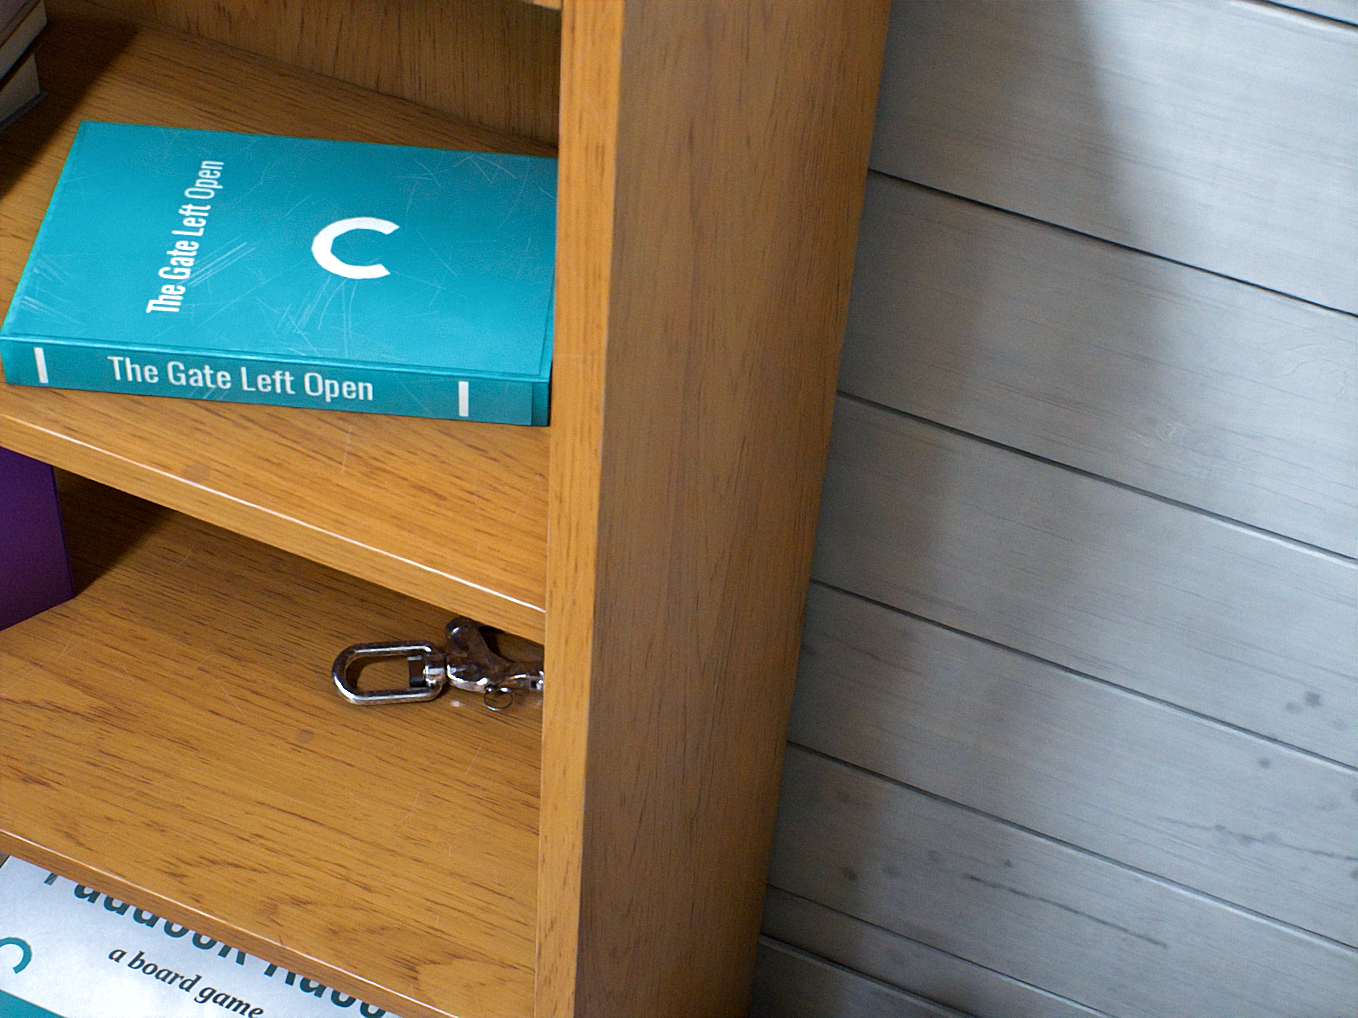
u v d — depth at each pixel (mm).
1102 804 1341
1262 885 1331
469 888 1206
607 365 807
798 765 1424
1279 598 1189
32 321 985
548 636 913
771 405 1060
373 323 996
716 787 1225
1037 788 1354
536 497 967
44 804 1228
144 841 1215
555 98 1114
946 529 1252
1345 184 1021
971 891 1436
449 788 1250
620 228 771
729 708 1191
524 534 952
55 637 1308
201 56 1167
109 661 1298
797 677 1375
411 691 1284
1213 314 1094
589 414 824
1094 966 1435
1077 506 1203
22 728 1262
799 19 895
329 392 988
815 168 995
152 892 1194
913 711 1354
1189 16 1000
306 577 1349
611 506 868
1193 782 1299
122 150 1069
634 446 871
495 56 1112
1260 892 1335
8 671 1289
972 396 1185
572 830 989
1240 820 1304
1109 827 1351
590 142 745
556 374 818
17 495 1254
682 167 814
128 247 1022
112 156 1065
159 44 1172
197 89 1148
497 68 1116
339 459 976
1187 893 1359
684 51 775
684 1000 1338
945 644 1307
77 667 1293
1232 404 1123
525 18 1090
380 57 1141
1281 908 1337
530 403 986
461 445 985
